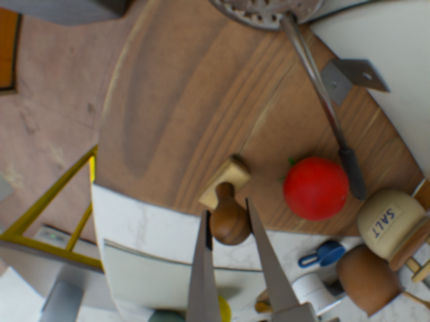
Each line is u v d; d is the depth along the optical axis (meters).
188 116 0.119
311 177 0.137
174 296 0.212
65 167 0.517
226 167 0.137
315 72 0.103
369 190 0.284
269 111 0.147
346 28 0.086
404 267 0.362
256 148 0.159
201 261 0.085
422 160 0.250
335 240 0.323
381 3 0.054
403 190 0.361
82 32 0.315
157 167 0.125
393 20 0.057
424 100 0.102
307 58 0.095
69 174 0.319
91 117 0.541
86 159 0.435
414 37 0.058
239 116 0.138
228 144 0.146
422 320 0.260
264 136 0.157
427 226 0.204
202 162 0.142
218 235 0.098
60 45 0.267
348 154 0.167
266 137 0.158
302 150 0.183
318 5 0.062
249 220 0.110
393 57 0.085
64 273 0.159
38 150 0.361
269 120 0.151
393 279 0.298
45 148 0.392
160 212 0.143
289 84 0.142
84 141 0.559
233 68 0.117
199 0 0.080
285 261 0.284
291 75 0.139
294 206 0.148
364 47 0.095
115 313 0.535
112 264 0.132
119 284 0.149
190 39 0.093
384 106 0.169
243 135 0.148
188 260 0.189
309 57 0.095
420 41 0.058
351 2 0.063
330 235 0.306
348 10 0.073
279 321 0.057
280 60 0.129
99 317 0.427
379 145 0.237
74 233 0.360
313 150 0.189
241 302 0.306
